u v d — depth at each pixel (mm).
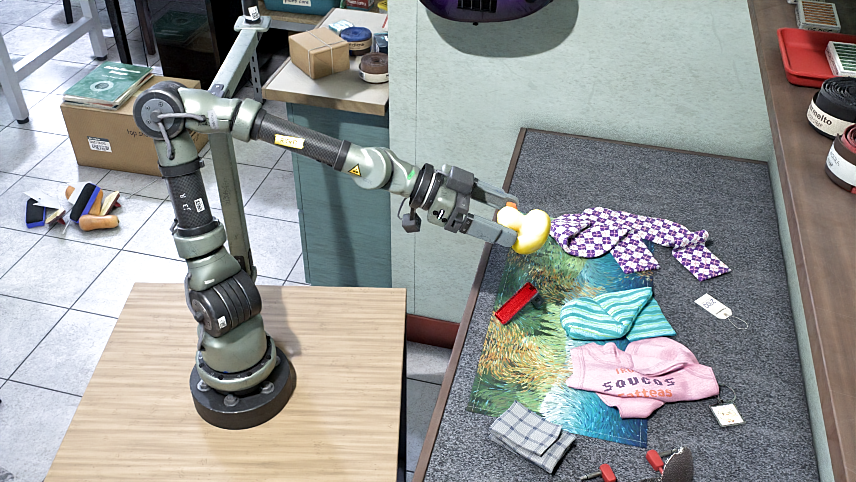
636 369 1216
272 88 1953
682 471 826
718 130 1722
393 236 2148
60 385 2224
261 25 1447
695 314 1345
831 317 699
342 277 2392
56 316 2439
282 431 1299
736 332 1312
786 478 1091
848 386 636
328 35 2024
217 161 1300
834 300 716
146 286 1570
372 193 2160
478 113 1845
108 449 1265
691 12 1579
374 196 2165
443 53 1771
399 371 1405
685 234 1454
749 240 1507
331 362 1420
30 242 2720
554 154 1736
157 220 2829
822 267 752
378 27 2249
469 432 1144
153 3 3071
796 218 814
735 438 1143
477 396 1195
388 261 2304
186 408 1333
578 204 1590
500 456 1112
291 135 1110
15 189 2965
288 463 1250
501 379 1222
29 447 2059
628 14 1613
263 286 1576
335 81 1987
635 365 1233
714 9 1564
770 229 1535
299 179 2198
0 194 2938
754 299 1377
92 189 2784
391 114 1906
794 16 1228
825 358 660
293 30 3469
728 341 1296
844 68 1039
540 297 1315
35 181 3008
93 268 2619
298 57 2014
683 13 1584
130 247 2708
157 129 1088
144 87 3049
